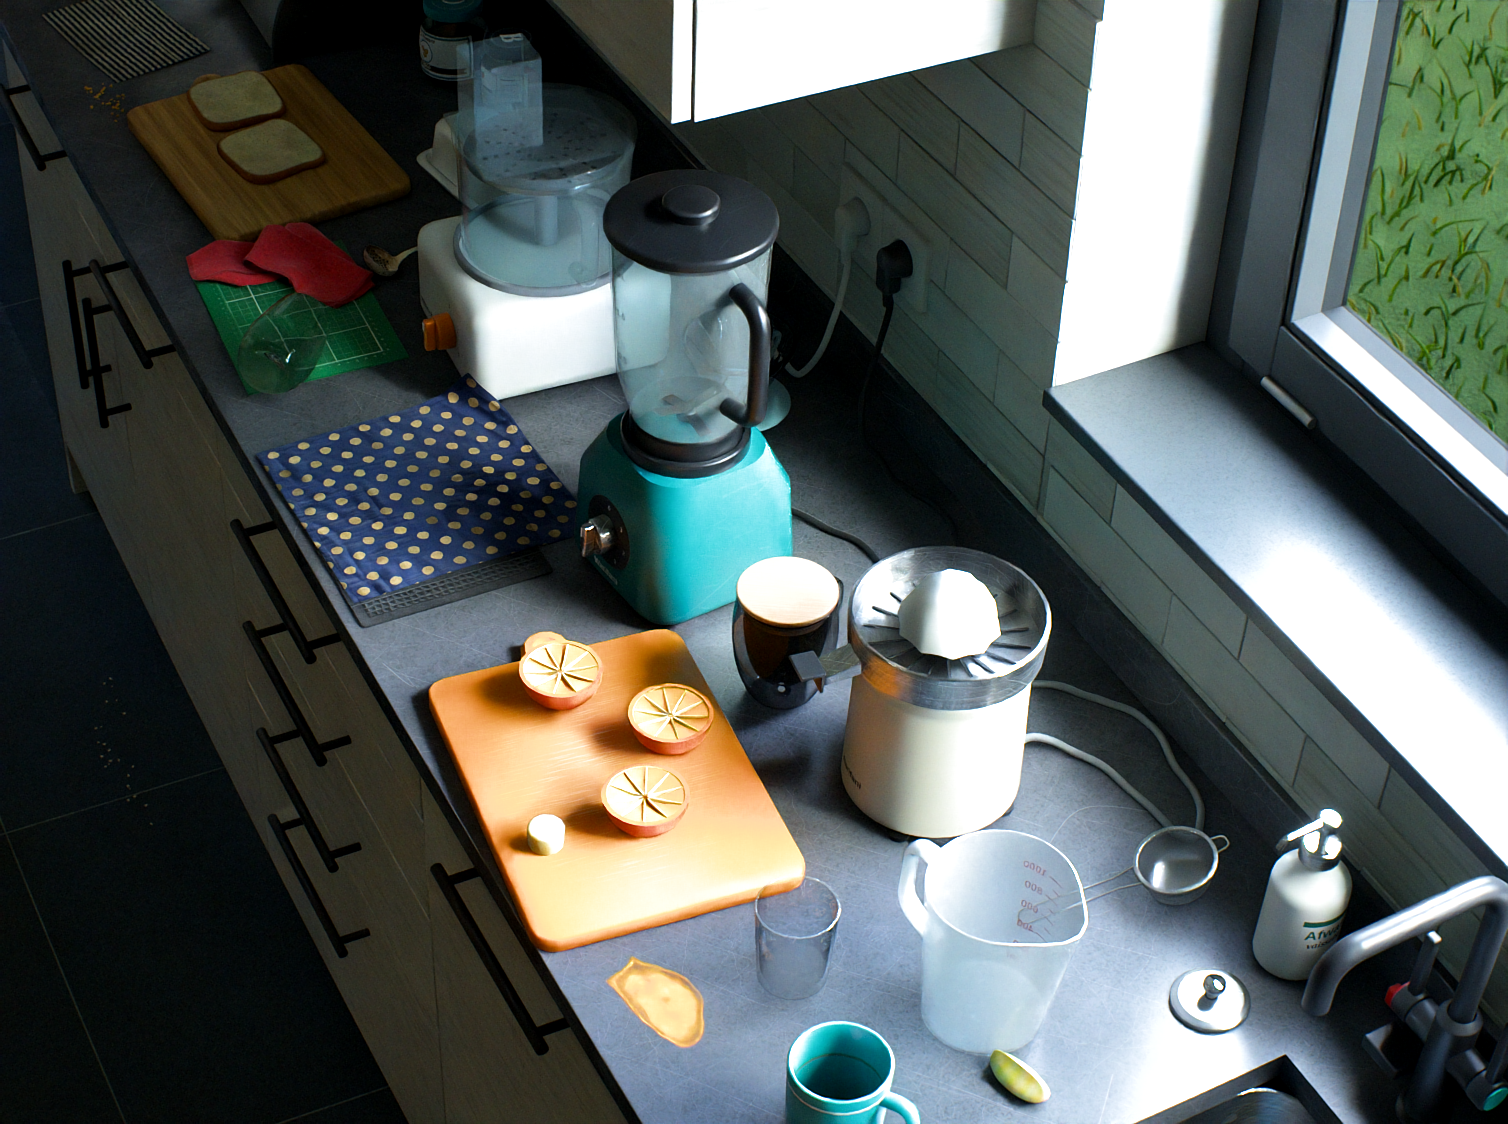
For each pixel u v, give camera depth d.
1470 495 2.035
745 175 2.808
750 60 2.065
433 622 2.384
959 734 2.075
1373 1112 1.915
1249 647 2.119
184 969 3.212
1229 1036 1.983
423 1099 2.783
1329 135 2.097
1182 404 2.287
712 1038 1.992
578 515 2.425
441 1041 2.612
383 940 2.735
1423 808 1.937
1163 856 2.142
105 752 3.524
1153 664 2.255
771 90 2.093
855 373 2.664
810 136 2.635
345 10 3.210
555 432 2.612
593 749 2.228
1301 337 2.204
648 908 2.080
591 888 2.098
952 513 2.509
